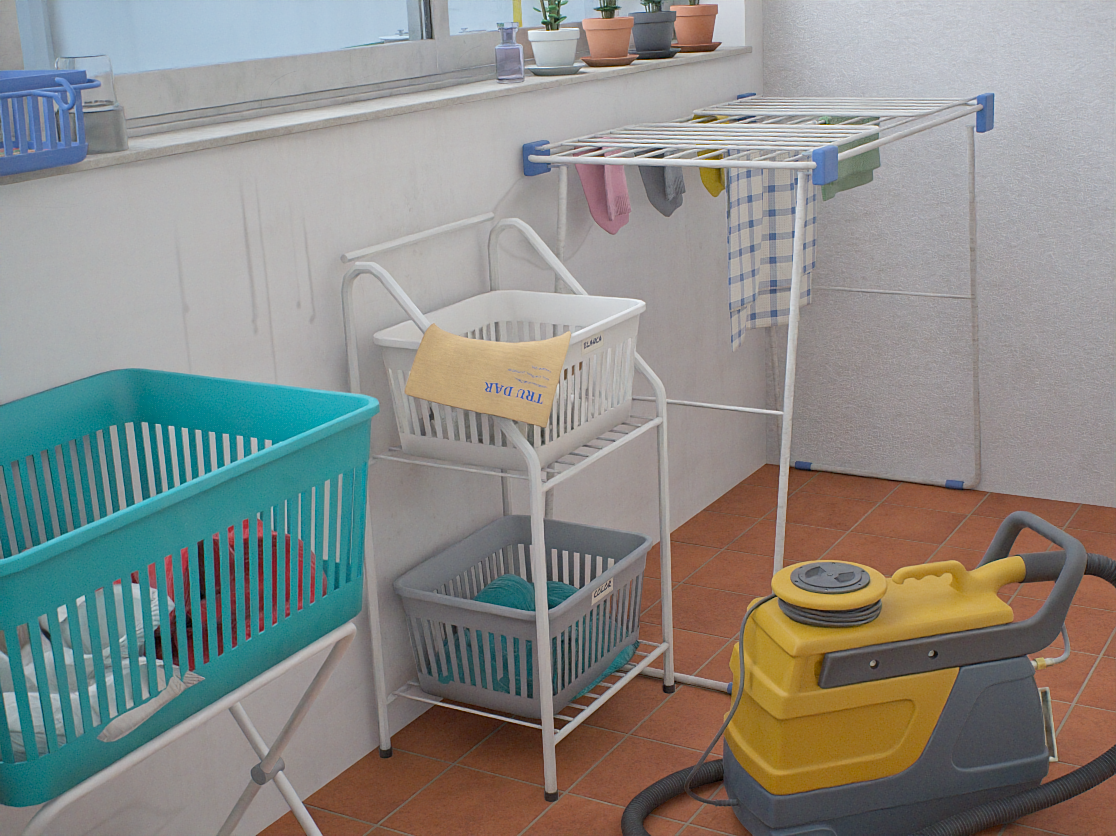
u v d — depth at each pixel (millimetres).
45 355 1870
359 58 2520
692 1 3359
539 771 2449
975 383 3480
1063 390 3451
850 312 3656
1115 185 3281
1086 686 2642
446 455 2347
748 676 2158
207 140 2040
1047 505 3495
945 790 2169
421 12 2710
